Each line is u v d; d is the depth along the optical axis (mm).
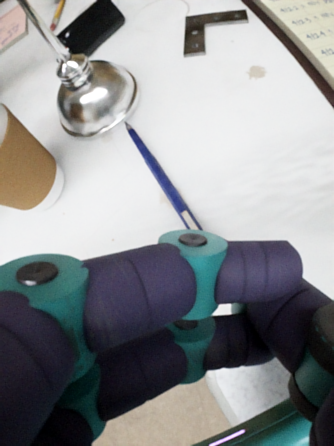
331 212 143
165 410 793
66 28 210
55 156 209
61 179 191
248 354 53
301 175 154
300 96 168
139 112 198
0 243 200
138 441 777
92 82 175
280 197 154
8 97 259
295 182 154
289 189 153
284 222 149
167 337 50
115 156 192
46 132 221
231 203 160
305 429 168
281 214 151
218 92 186
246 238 152
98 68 178
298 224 147
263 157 163
